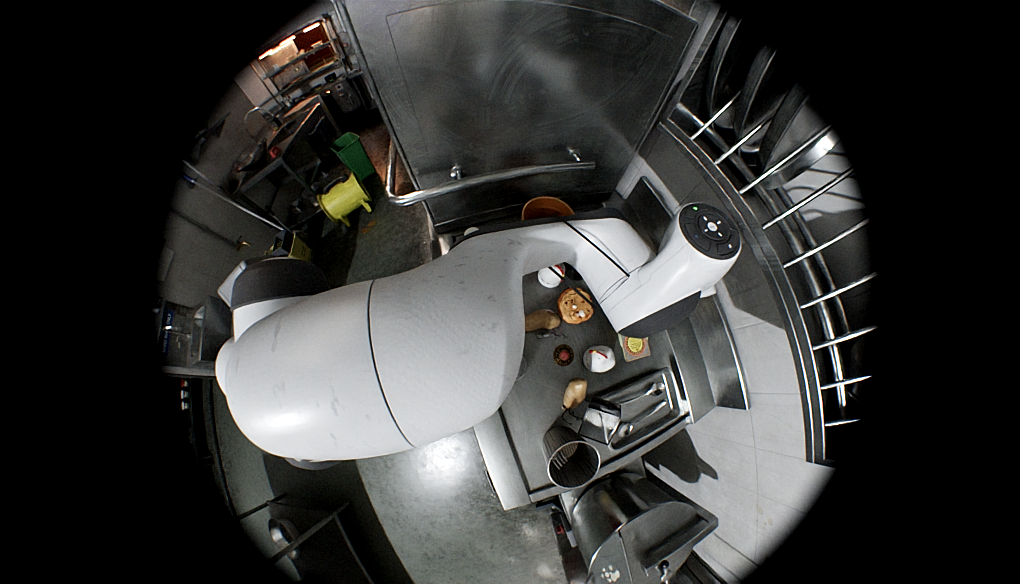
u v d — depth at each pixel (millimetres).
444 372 81
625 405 482
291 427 51
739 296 362
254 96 1016
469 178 403
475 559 851
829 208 114
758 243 142
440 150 354
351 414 62
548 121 352
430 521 947
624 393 492
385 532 868
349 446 64
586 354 499
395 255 1545
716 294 429
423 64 186
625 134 409
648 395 490
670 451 704
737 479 335
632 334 208
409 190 1767
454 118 297
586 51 208
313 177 1284
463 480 1075
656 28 149
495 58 207
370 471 1034
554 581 778
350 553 615
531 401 485
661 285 173
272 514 580
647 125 383
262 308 95
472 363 88
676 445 663
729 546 264
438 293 96
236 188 792
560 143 418
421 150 340
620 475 594
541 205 541
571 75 254
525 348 525
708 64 100
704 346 486
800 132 80
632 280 194
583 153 461
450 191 409
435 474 1076
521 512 1009
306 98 1434
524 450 446
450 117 292
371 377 68
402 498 991
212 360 473
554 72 246
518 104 301
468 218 594
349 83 1630
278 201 1349
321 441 57
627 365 516
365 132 2213
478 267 120
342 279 1469
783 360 252
